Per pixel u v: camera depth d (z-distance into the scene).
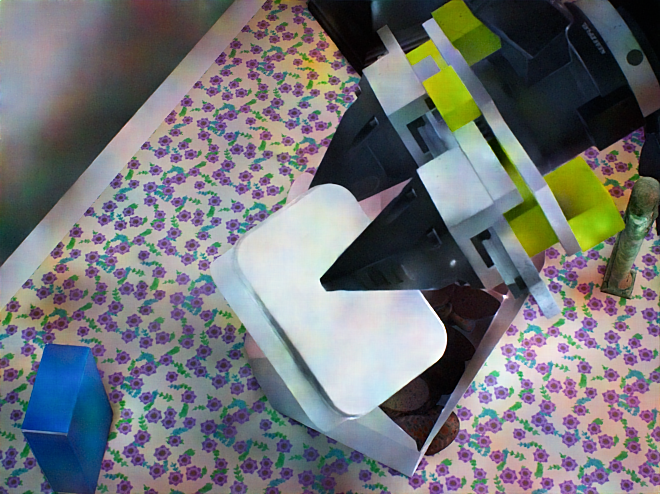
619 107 0.460
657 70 0.481
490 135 0.487
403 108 0.507
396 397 0.806
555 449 0.812
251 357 0.774
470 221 0.443
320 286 0.498
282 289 0.495
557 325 0.873
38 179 1.073
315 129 0.991
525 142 0.472
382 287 0.485
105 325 0.877
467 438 0.818
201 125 0.995
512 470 0.803
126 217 0.937
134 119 1.002
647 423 0.824
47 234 0.929
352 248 0.489
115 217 0.938
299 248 0.499
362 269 0.478
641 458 0.808
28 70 0.990
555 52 0.457
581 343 0.863
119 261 0.912
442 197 0.456
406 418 0.795
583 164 0.465
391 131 0.513
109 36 1.083
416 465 0.771
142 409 0.834
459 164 0.464
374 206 0.881
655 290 0.890
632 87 0.467
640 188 0.798
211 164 0.969
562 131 0.473
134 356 0.861
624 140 0.980
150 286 0.897
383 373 0.499
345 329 0.498
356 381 0.496
